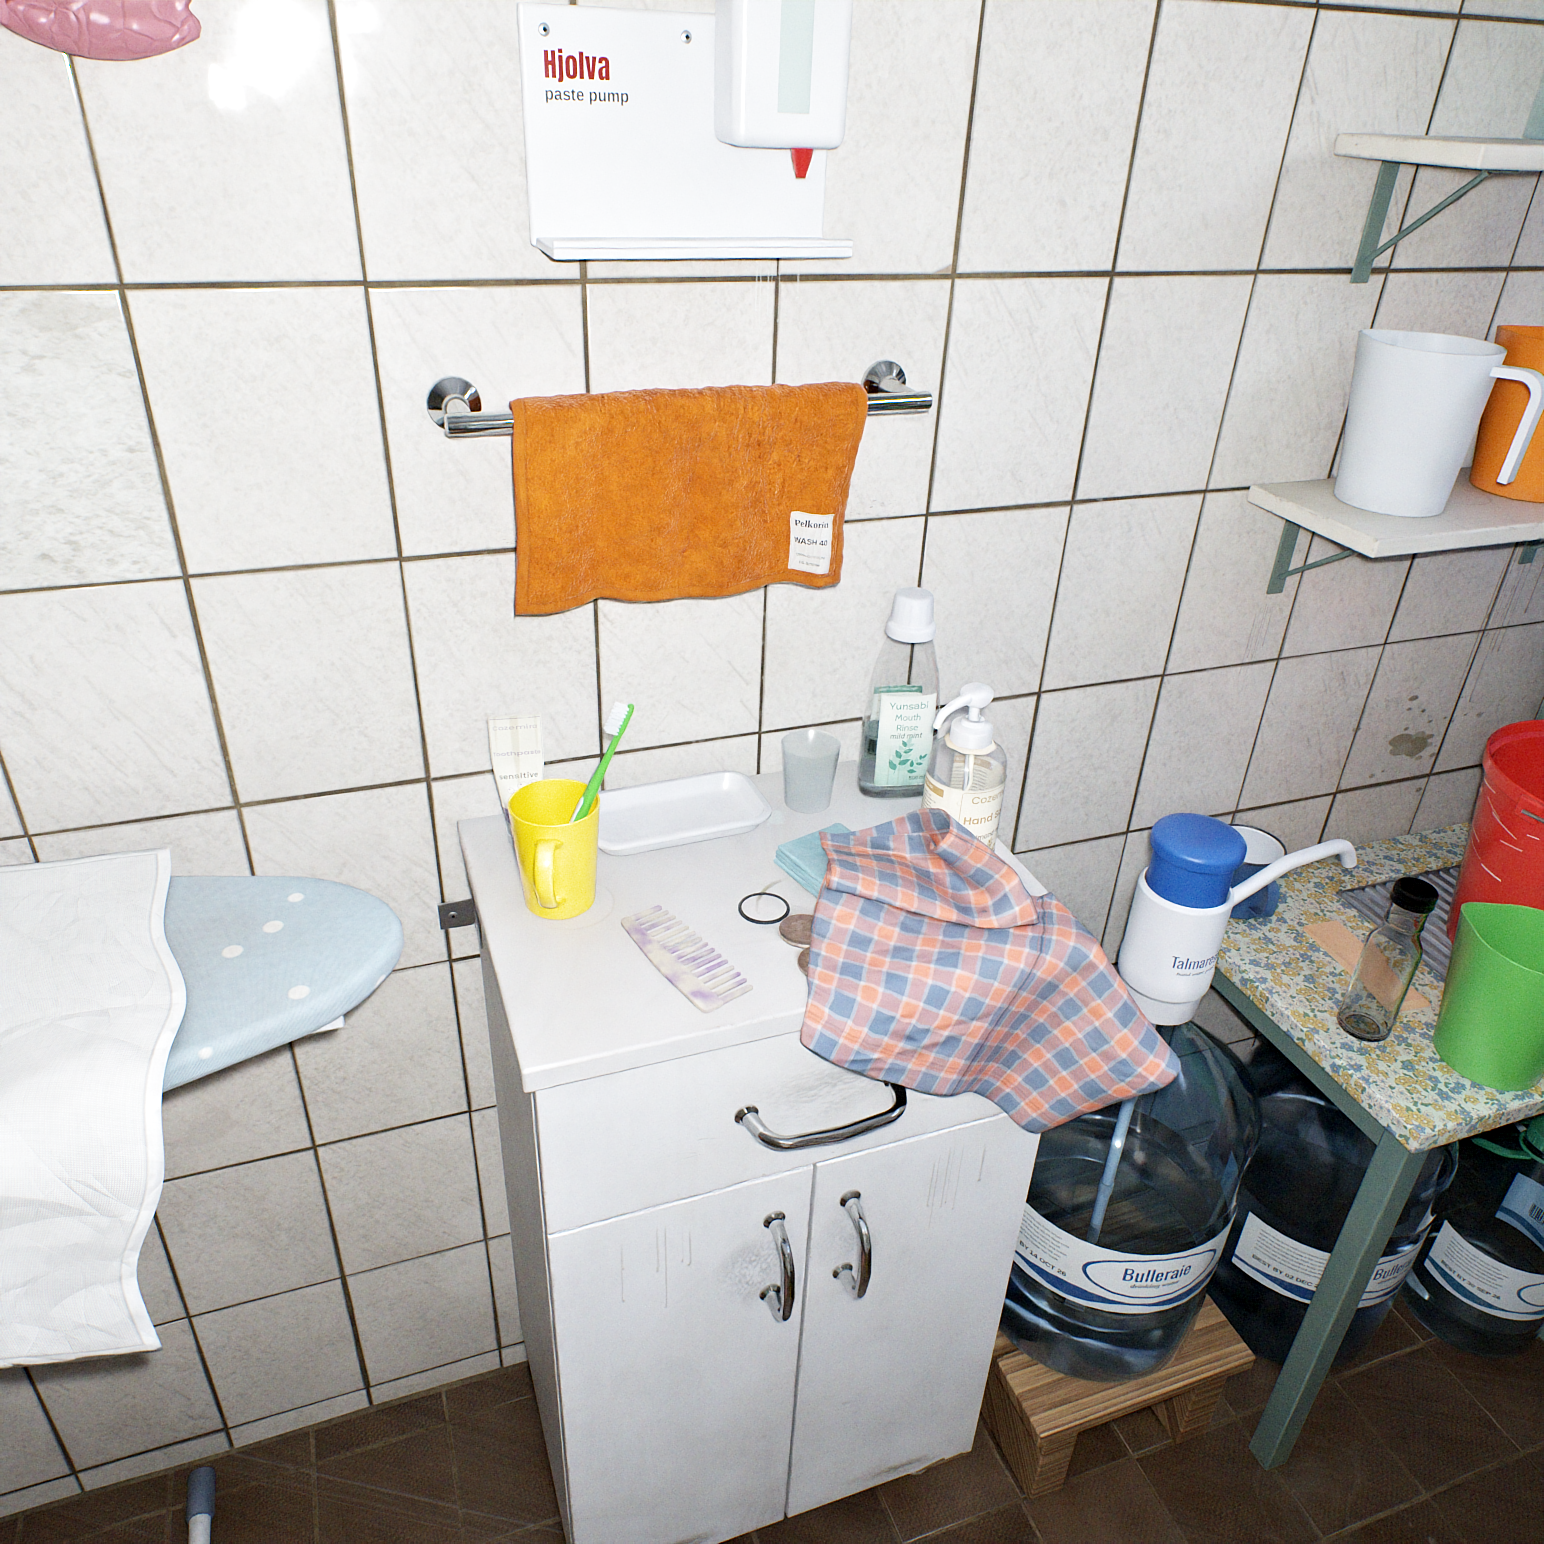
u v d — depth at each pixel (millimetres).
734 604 1074
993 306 1019
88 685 914
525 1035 845
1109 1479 1406
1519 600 1444
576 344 915
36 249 769
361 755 1021
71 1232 714
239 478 879
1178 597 1253
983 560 1144
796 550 982
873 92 900
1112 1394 1327
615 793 1096
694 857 1044
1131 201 1015
